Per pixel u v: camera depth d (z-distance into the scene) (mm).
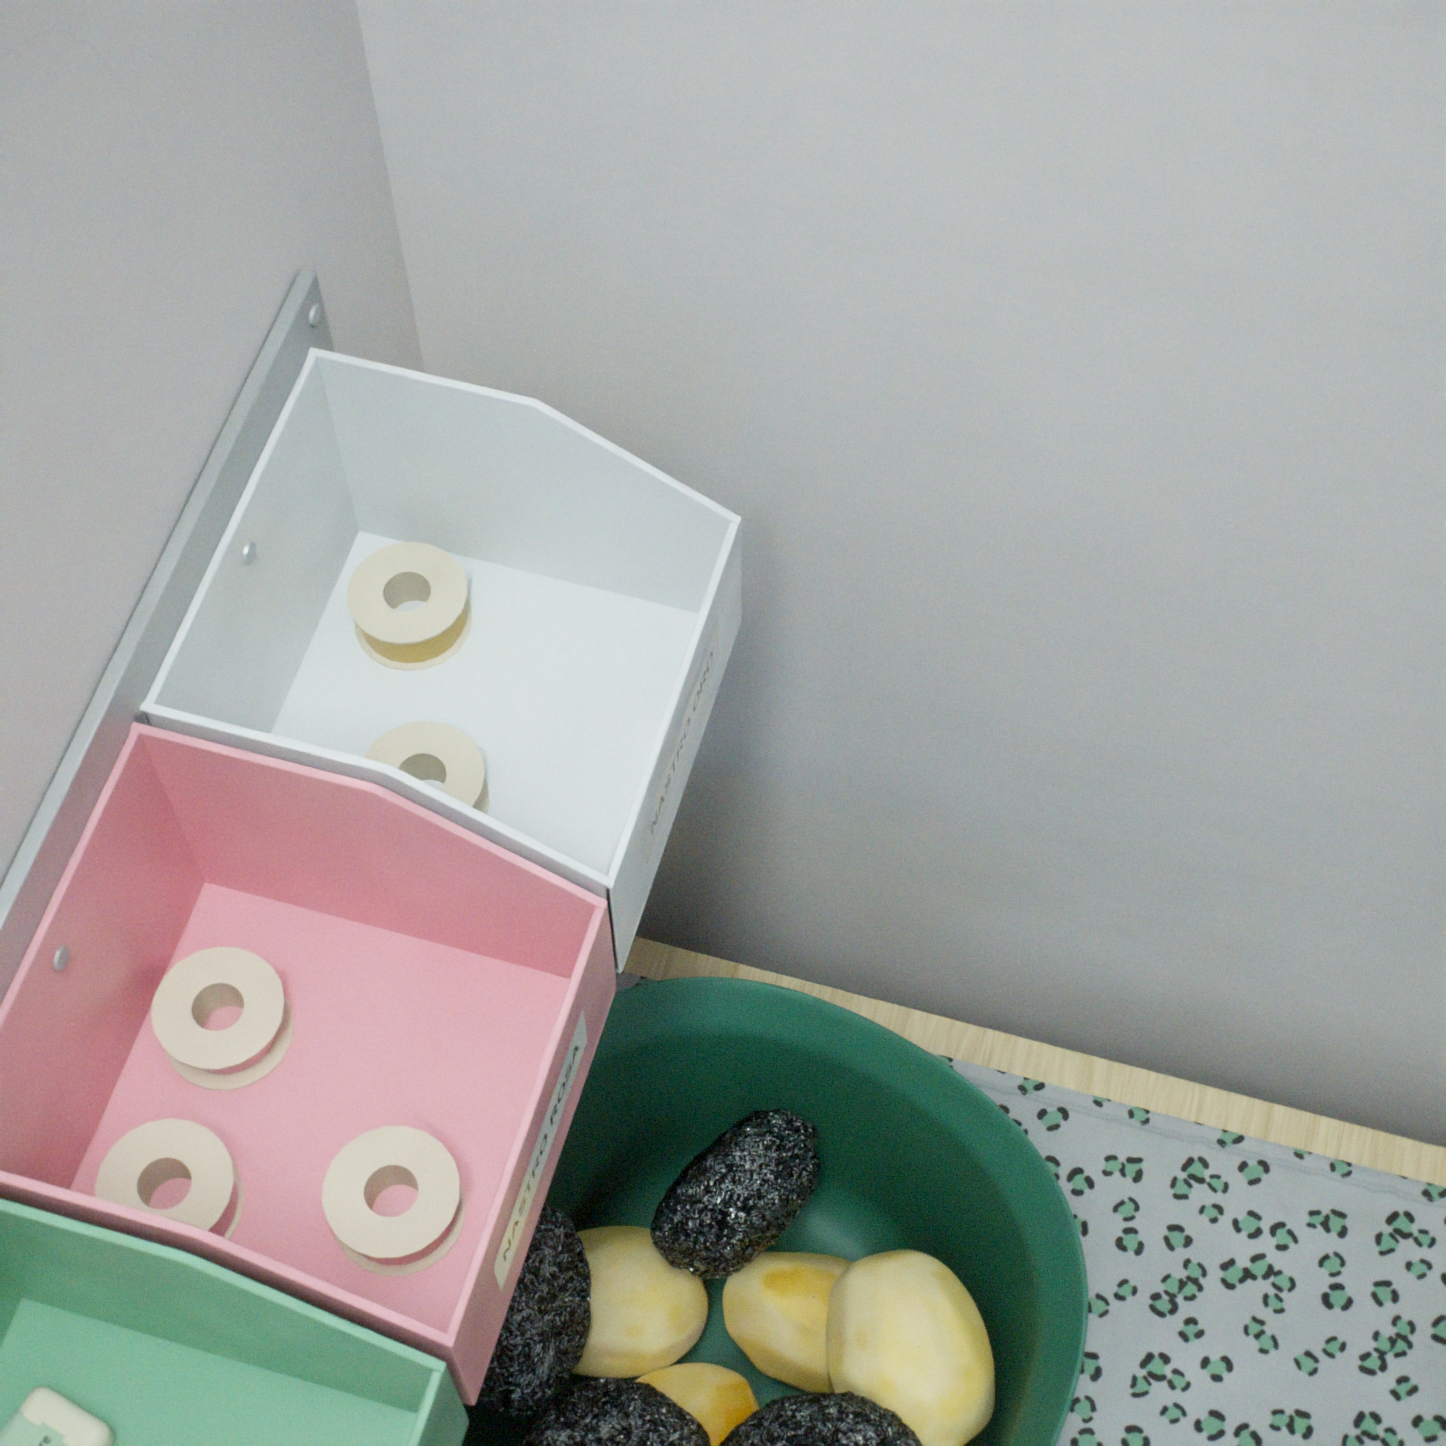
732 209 776
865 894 1172
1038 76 691
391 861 721
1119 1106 1144
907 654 975
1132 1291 1100
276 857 743
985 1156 1000
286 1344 665
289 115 714
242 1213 724
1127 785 1015
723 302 818
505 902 723
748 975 1178
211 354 701
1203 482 828
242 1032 733
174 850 743
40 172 574
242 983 741
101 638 674
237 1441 691
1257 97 675
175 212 653
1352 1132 1138
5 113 551
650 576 815
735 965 1181
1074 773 1018
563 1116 724
